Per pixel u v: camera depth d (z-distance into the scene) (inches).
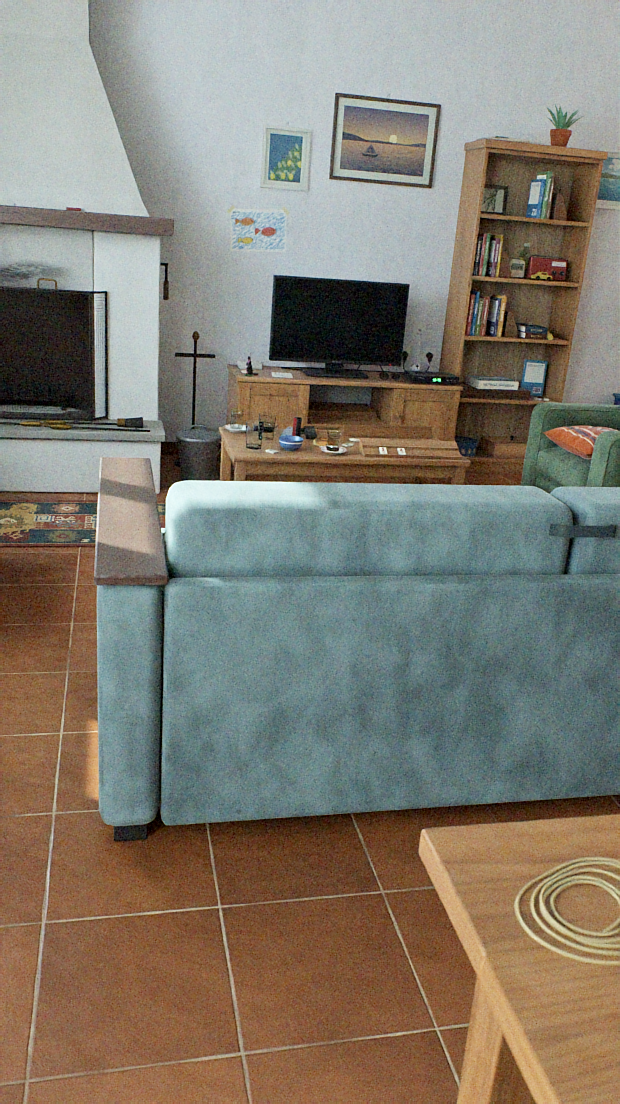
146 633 66.55
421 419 187.50
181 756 70.91
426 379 185.61
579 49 184.18
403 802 77.18
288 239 185.52
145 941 63.98
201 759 71.40
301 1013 59.13
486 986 25.80
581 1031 23.64
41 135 155.91
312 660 70.30
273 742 72.24
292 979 61.75
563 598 73.15
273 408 180.06
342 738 73.50
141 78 169.56
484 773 77.90
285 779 73.77
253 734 71.58
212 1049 56.05
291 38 172.45
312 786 74.58
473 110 184.10
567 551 75.27
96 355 166.91
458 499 72.94
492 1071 30.39
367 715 73.21
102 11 164.42
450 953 65.10
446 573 72.96
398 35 176.18
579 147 191.27
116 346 167.05
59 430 159.41
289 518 68.52
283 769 73.37
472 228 182.71
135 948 63.30
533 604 72.74
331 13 172.36
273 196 181.94
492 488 77.04
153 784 71.59
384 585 69.47
